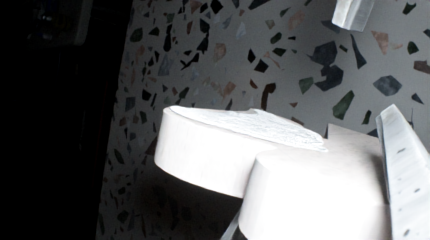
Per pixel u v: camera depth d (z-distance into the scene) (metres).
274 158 0.075
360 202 0.058
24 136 4.113
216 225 0.574
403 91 0.391
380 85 0.411
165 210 0.670
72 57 2.920
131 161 0.769
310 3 0.494
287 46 0.515
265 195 0.067
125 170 0.783
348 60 0.445
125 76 0.827
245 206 0.073
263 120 0.128
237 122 0.108
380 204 0.059
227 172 0.091
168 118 0.099
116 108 0.839
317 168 0.075
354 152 0.109
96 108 1.713
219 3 0.628
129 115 0.795
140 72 0.783
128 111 0.800
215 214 0.578
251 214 0.070
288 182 0.063
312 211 0.060
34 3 1.707
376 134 0.409
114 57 2.675
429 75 0.371
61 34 1.525
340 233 0.059
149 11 0.787
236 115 0.124
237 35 0.588
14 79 4.549
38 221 3.519
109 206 0.817
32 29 1.688
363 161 0.097
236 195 0.092
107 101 1.689
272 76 0.529
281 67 0.519
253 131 0.100
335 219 0.059
